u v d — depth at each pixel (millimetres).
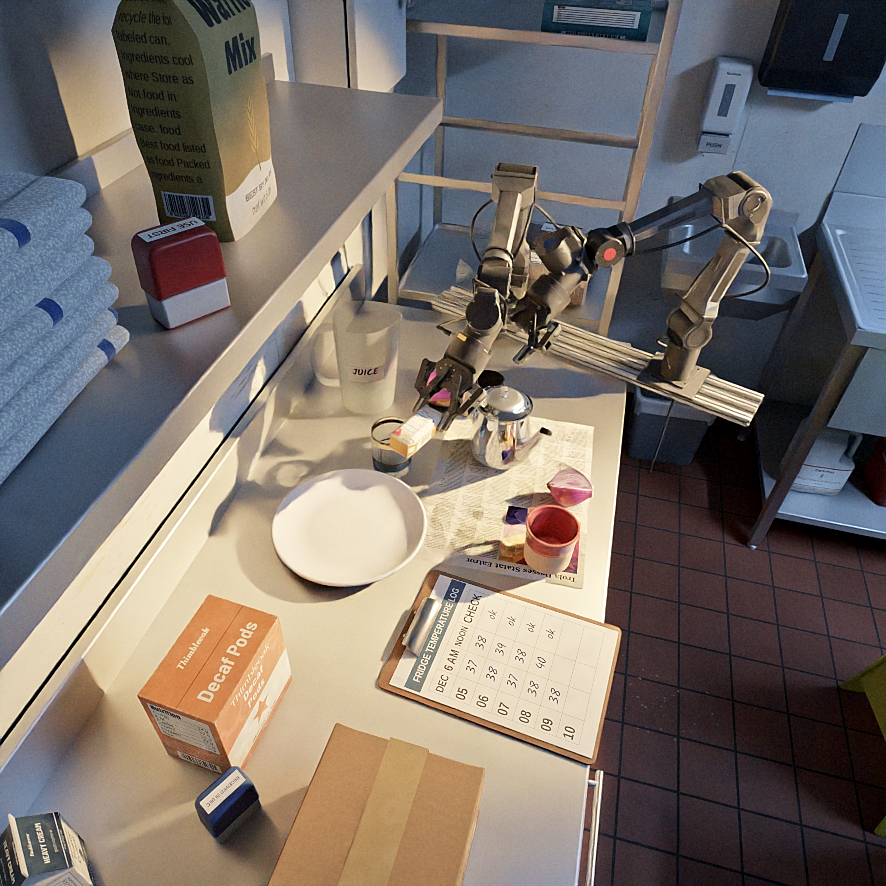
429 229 2447
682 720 1930
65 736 917
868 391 1884
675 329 1473
